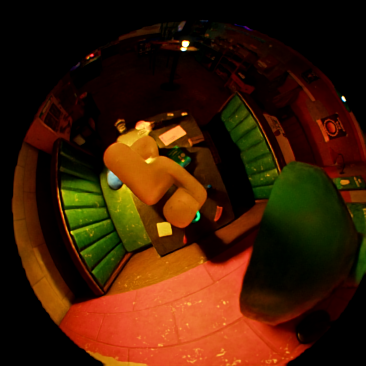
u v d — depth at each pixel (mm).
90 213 611
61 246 396
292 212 57
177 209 231
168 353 96
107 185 898
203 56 1244
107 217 874
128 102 1254
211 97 1705
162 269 599
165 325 213
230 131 1029
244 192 1263
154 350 101
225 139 1156
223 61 1235
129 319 230
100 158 877
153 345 122
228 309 231
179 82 1501
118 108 1210
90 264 403
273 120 1186
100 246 593
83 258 372
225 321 191
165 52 1256
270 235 64
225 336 138
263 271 60
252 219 803
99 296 359
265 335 91
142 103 1336
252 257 69
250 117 703
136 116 1331
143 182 215
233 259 475
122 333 145
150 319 241
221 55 984
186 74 1536
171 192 790
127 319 228
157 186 228
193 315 245
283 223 60
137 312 276
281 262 52
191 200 245
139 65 1132
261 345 66
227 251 560
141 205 732
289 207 61
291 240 52
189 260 614
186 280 446
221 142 1251
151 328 197
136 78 1206
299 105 857
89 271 377
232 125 943
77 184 506
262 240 68
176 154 775
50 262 202
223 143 1222
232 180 1273
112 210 918
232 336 131
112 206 918
